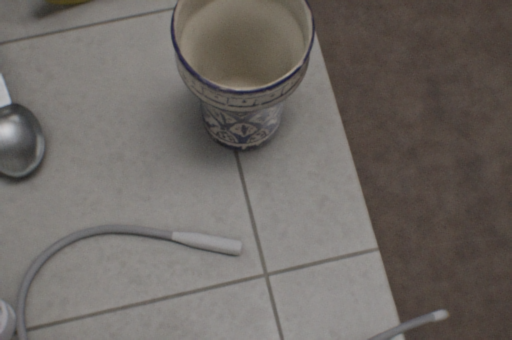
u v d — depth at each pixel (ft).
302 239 1.959
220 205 1.981
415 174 5.003
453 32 5.307
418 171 5.009
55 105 2.051
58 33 2.112
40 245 1.941
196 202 1.982
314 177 2.008
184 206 1.978
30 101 2.053
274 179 2.004
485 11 5.360
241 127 1.879
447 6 5.364
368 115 5.115
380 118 5.111
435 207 4.942
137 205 1.976
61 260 1.931
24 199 1.974
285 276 1.931
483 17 5.346
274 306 1.909
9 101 2.007
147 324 1.890
